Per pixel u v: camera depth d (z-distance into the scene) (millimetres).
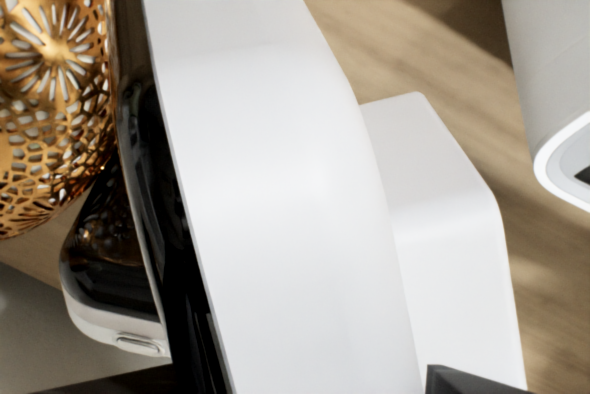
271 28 111
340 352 104
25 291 420
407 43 294
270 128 101
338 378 105
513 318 147
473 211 142
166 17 117
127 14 120
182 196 99
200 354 102
